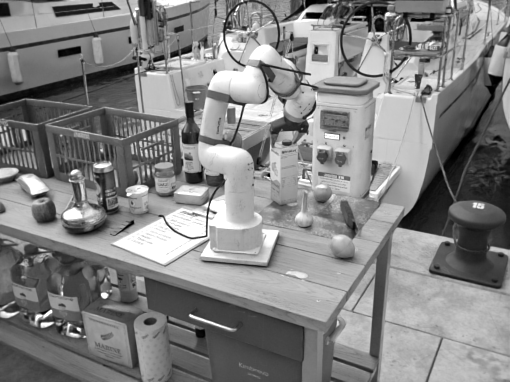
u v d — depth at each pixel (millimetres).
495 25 9872
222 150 1428
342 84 2898
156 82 6466
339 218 1703
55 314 2104
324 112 2964
